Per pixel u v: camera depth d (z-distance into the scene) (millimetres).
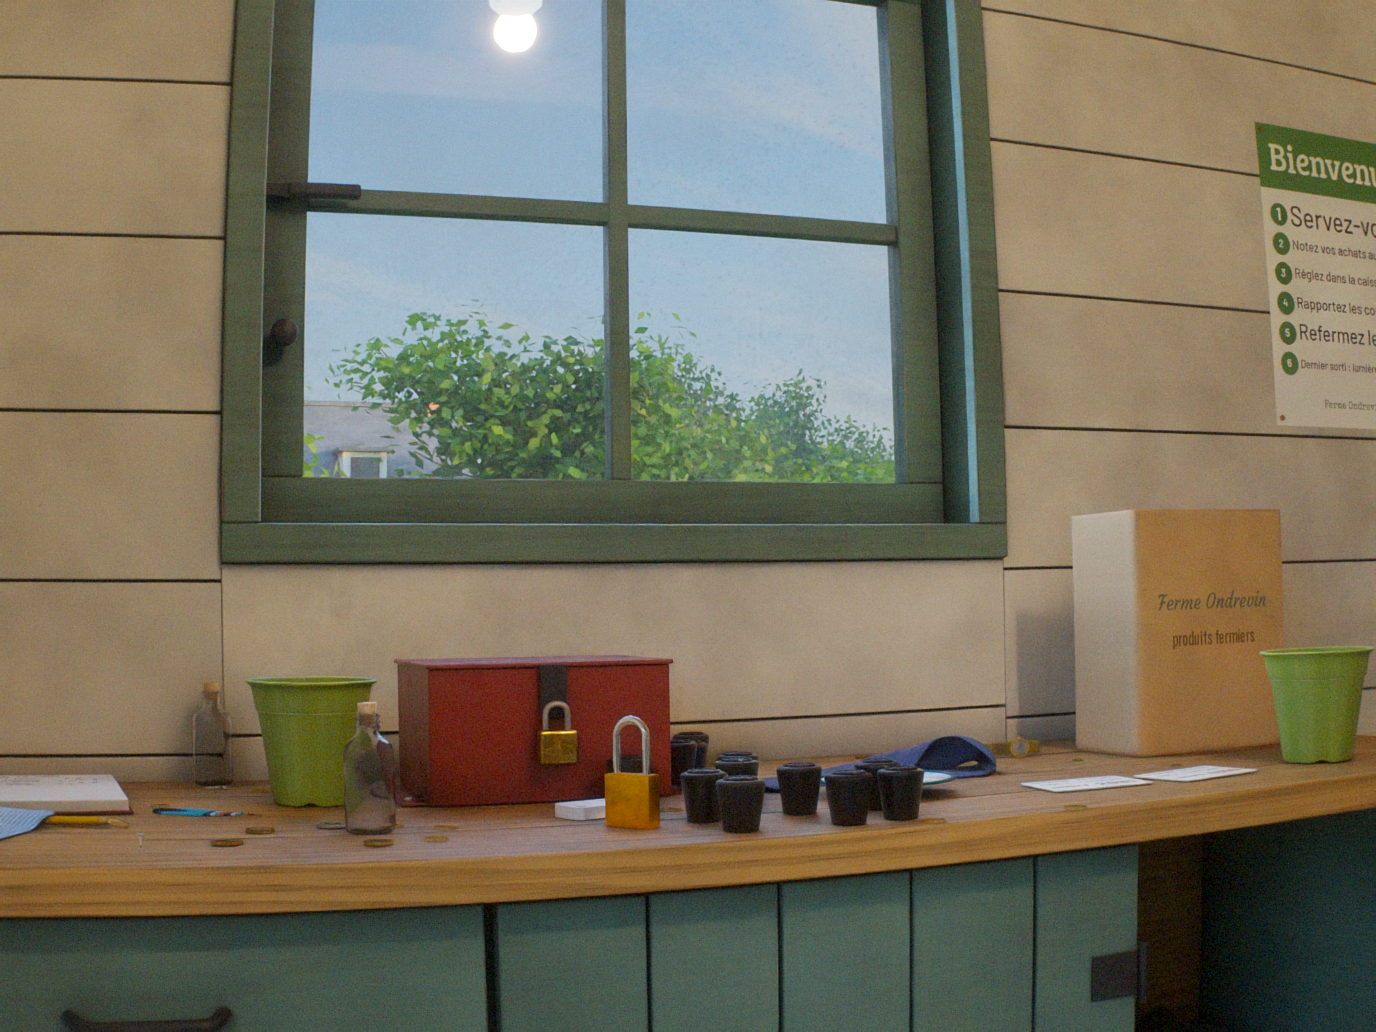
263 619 1608
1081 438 1957
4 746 1506
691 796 1266
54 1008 1012
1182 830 1302
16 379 1537
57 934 1018
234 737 1591
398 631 1655
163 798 1414
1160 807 1295
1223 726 1686
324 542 1623
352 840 1175
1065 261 1967
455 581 1679
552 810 1358
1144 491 1984
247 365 1608
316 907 1058
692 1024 1170
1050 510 1933
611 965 1151
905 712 1857
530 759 1407
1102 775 1501
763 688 1789
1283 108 2119
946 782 1501
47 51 1566
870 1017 1219
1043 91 1977
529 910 1134
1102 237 1990
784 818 1284
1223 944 1910
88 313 1566
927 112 1998
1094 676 1731
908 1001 1231
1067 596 1932
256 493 1603
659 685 1453
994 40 1958
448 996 1108
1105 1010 1294
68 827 1200
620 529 1732
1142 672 1653
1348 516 2104
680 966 1170
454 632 1675
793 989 1198
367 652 1642
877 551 1835
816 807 1306
